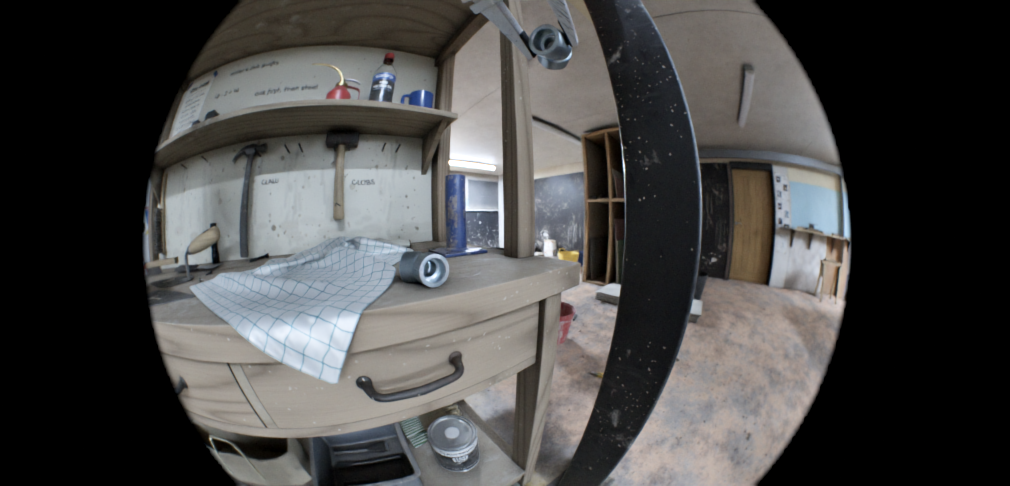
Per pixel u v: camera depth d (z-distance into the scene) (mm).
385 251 453
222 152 231
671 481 255
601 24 248
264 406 100
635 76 242
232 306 99
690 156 208
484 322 297
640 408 270
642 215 285
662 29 624
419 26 448
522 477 444
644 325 286
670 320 250
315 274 255
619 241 2723
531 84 1716
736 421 311
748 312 1186
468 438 463
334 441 398
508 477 409
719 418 412
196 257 187
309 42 317
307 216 484
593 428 349
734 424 305
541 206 5715
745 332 933
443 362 261
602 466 306
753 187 1746
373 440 485
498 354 319
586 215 2927
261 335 93
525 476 439
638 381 284
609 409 324
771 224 1496
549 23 891
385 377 212
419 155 687
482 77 1606
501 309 257
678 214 238
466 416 695
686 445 392
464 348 280
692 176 212
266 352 92
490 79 1643
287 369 136
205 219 217
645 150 264
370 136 574
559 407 885
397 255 441
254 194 355
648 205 275
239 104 227
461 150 3897
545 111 2289
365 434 476
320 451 301
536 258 405
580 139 3123
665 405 695
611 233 2653
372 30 403
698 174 205
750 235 1905
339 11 254
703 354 961
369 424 194
